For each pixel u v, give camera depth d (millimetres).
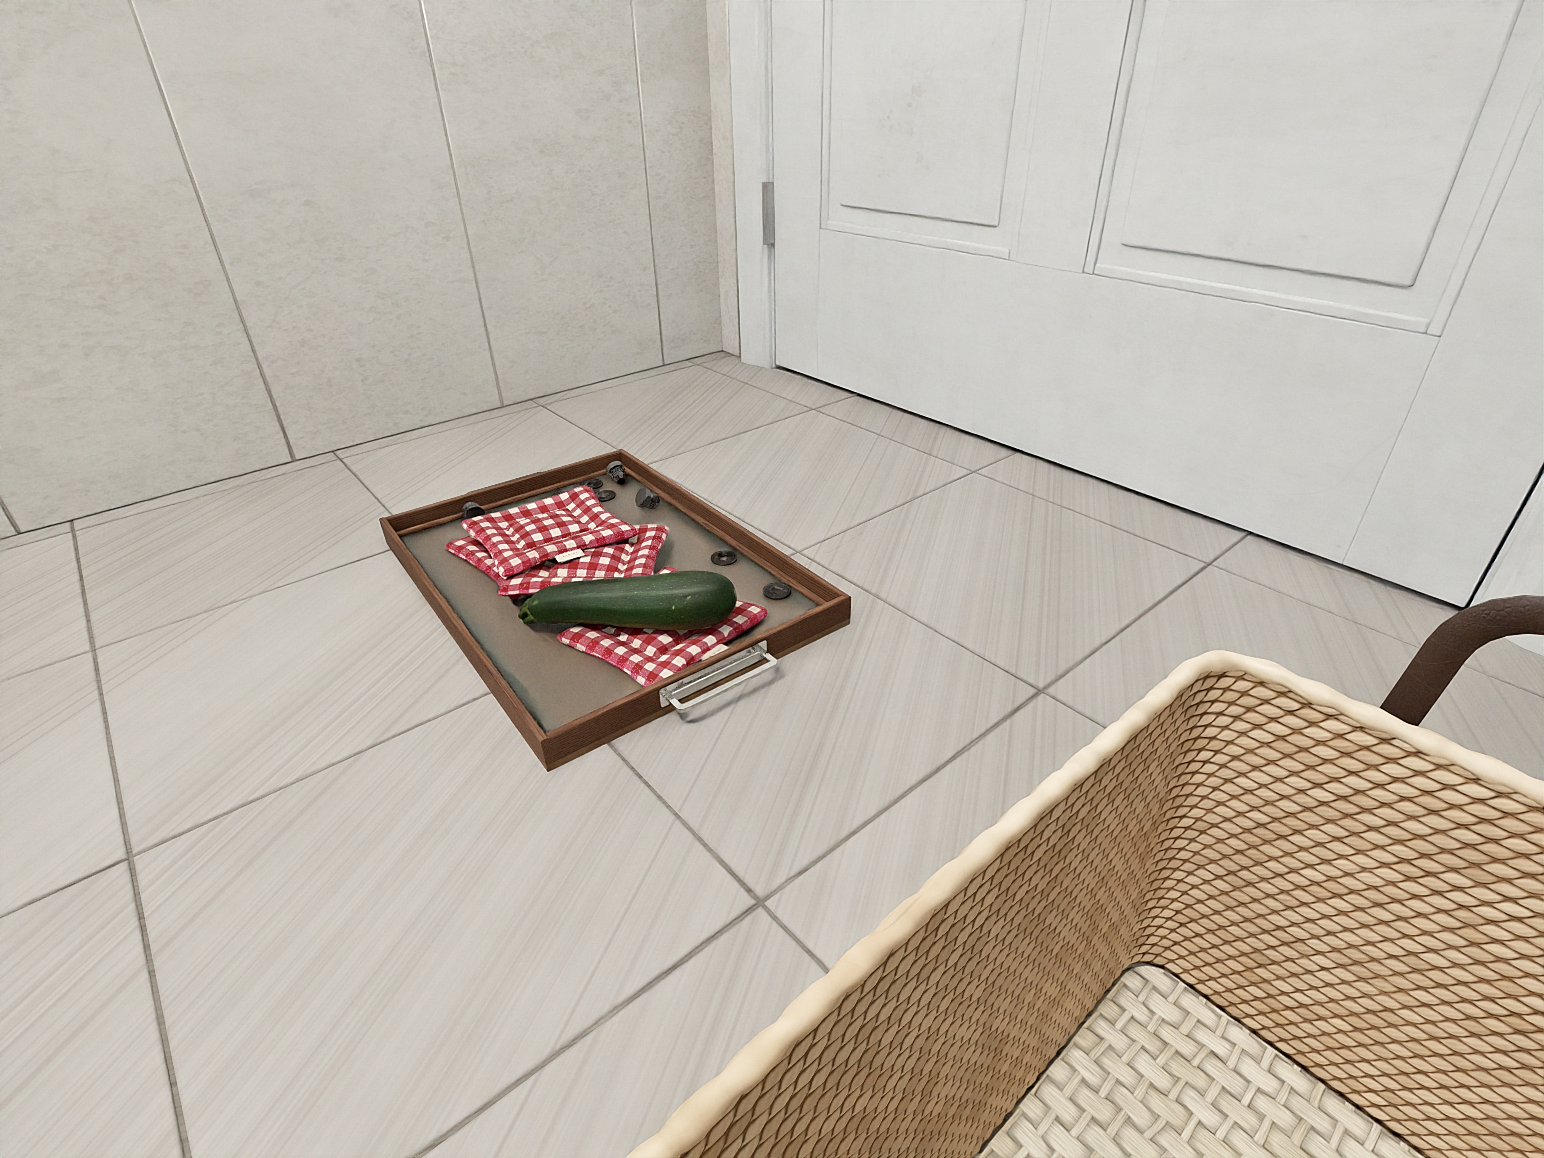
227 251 926
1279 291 755
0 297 815
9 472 878
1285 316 752
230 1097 396
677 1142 199
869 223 1107
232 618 756
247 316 966
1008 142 907
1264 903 386
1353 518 770
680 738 611
